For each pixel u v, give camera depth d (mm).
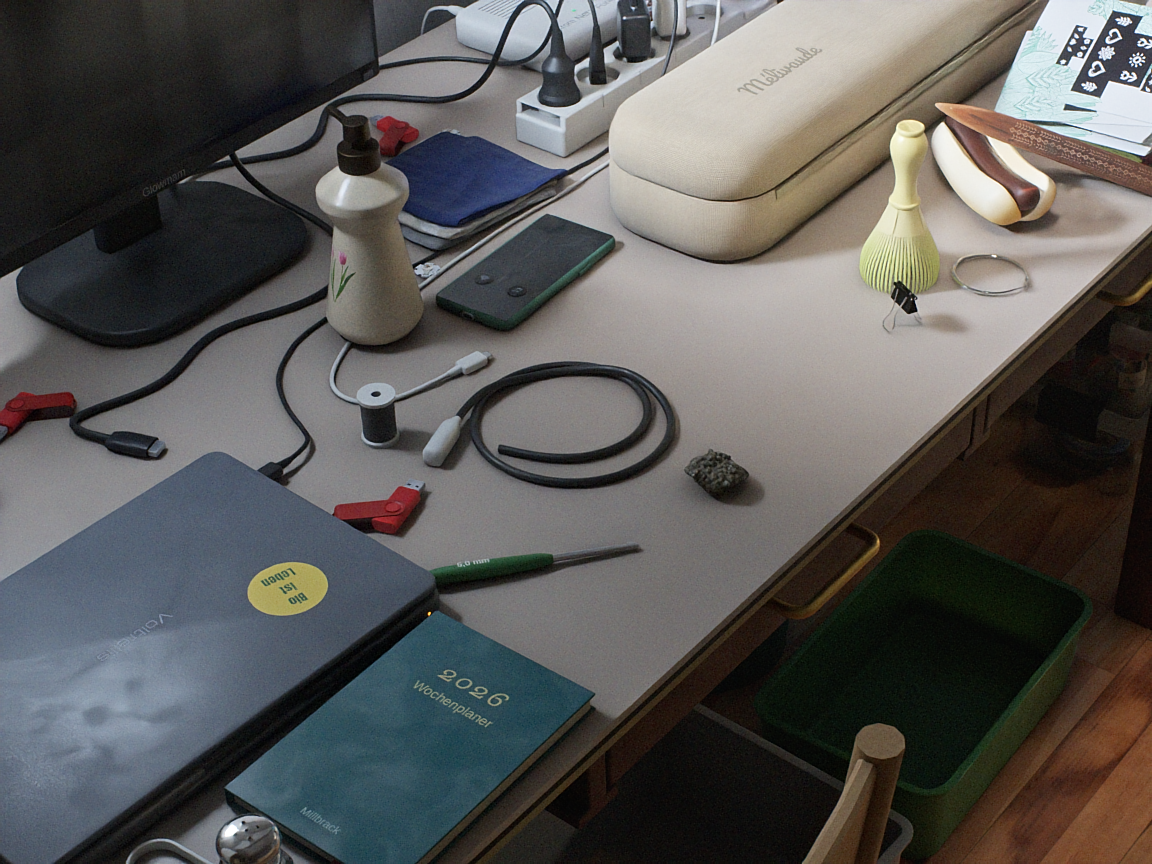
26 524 1334
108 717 1151
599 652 1219
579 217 1635
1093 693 2214
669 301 1531
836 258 1574
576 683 1178
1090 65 1687
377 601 1226
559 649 1222
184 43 1492
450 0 1986
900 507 1475
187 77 1507
